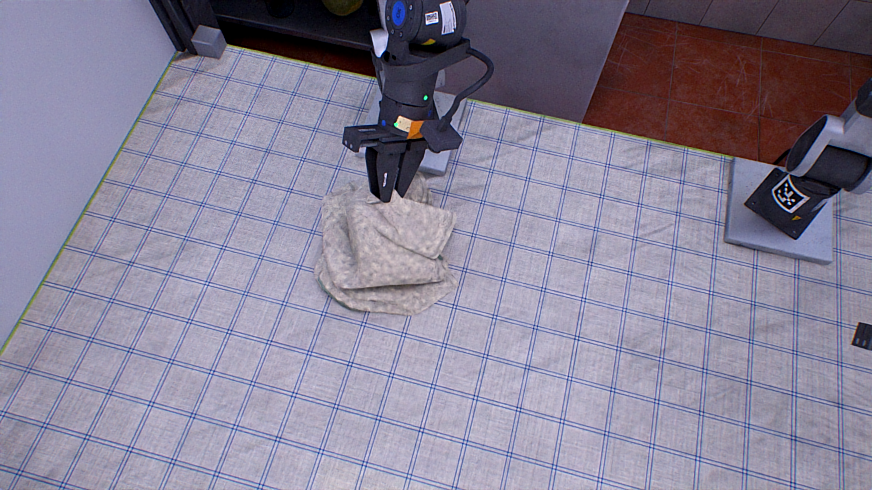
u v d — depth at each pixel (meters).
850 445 0.776
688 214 0.911
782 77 2.047
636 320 0.840
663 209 0.914
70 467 0.751
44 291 0.845
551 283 0.861
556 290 0.857
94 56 0.845
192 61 1.017
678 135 1.944
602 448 0.769
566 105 1.801
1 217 0.758
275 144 0.952
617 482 0.753
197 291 0.848
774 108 1.993
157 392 0.790
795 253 0.869
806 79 2.044
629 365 0.814
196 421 0.776
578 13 1.487
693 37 2.115
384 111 0.672
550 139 0.963
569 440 0.773
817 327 0.840
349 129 0.654
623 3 1.430
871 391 0.805
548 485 0.750
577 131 0.970
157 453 0.759
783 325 0.841
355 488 0.745
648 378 0.807
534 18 1.533
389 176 0.714
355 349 0.817
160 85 0.995
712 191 0.928
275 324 0.830
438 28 0.620
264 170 0.932
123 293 0.846
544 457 0.764
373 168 0.719
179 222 0.892
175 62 1.015
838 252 0.888
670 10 2.111
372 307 0.821
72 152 0.848
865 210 0.918
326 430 0.773
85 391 0.790
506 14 1.543
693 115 1.978
